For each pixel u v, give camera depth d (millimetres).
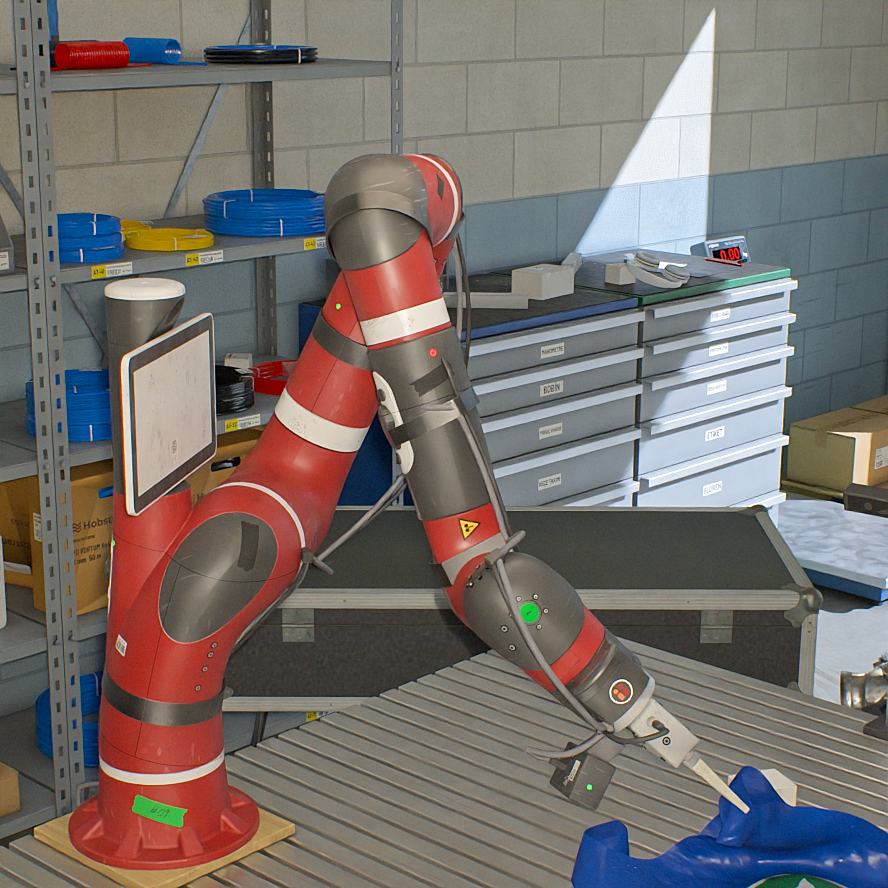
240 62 3978
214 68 3799
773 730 2287
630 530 3418
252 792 2106
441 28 4924
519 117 5216
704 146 5884
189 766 1915
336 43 4661
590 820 2039
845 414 6368
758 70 6025
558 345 4612
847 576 5399
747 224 6140
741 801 1756
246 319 4610
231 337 4585
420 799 2090
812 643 3081
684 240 5898
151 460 1809
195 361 1922
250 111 4497
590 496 4782
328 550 2058
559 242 5445
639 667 1680
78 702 3804
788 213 6307
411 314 1768
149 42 3968
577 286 5003
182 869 1896
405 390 1777
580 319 4663
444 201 1858
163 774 1908
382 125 4831
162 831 1917
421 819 2040
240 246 3904
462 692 2404
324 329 1976
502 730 2283
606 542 3344
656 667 2495
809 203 6392
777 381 5381
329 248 1811
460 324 2034
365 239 1758
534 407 4584
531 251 5360
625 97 5547
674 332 4963
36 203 3510
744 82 5980
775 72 6098
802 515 5941
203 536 1855
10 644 3676
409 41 4847
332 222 1764
